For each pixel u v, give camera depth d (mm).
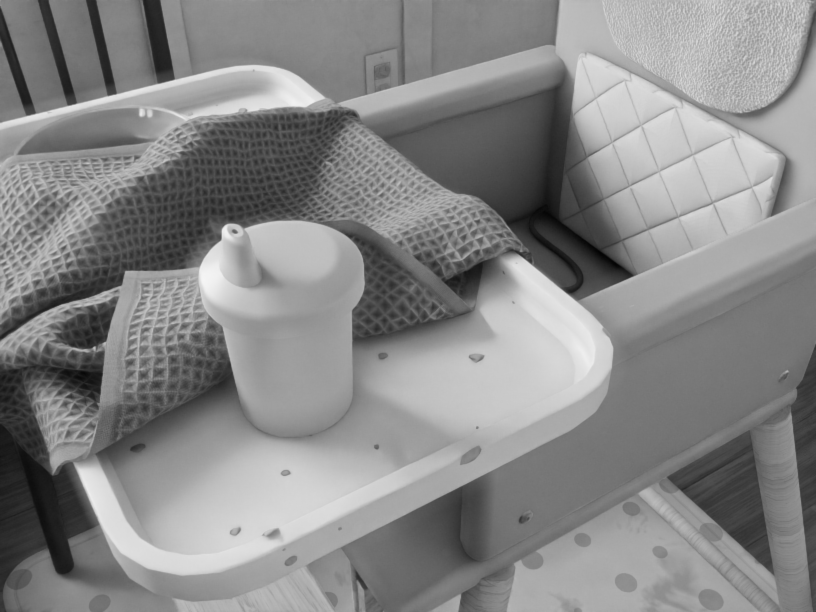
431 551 632
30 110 1275
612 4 763
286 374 428
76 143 632
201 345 462
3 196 560
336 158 653
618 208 830
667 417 648
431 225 555
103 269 524
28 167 572
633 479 683
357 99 786
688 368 625
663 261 803
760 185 683
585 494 644
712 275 585
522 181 920
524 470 579
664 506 1118
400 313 509
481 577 627
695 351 617
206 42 1486
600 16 787
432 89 800
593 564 1291
